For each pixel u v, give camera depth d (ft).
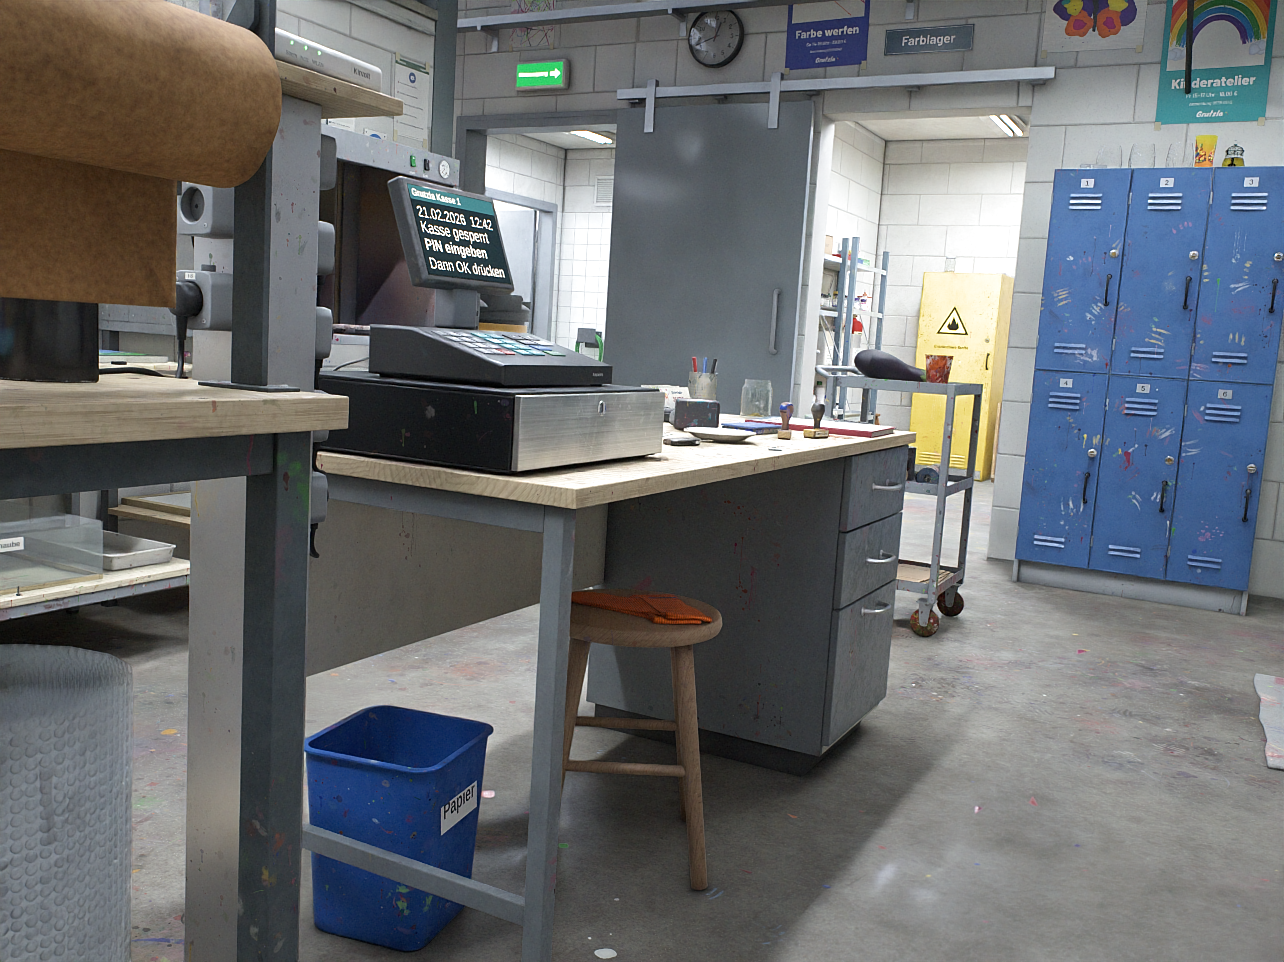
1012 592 15.415
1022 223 17.114
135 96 2.787
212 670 4.497
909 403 31.345
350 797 5.627
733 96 19.140
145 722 8.589
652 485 5.185
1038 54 16.825
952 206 30.388
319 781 5.673
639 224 19.851
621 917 6.149
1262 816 8.121
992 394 28.951
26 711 3.039
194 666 4.545
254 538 3.362
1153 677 11.604
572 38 20.514
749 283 18.965
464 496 4.928
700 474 5.631
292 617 3.413
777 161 18.569
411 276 5.363
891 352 31.474
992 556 17.705
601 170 35.336
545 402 4.941
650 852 6.947
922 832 7.486
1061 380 15.591
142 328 11.175
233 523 4.378
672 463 5.753
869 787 8.202
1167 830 7.769
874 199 30.806
